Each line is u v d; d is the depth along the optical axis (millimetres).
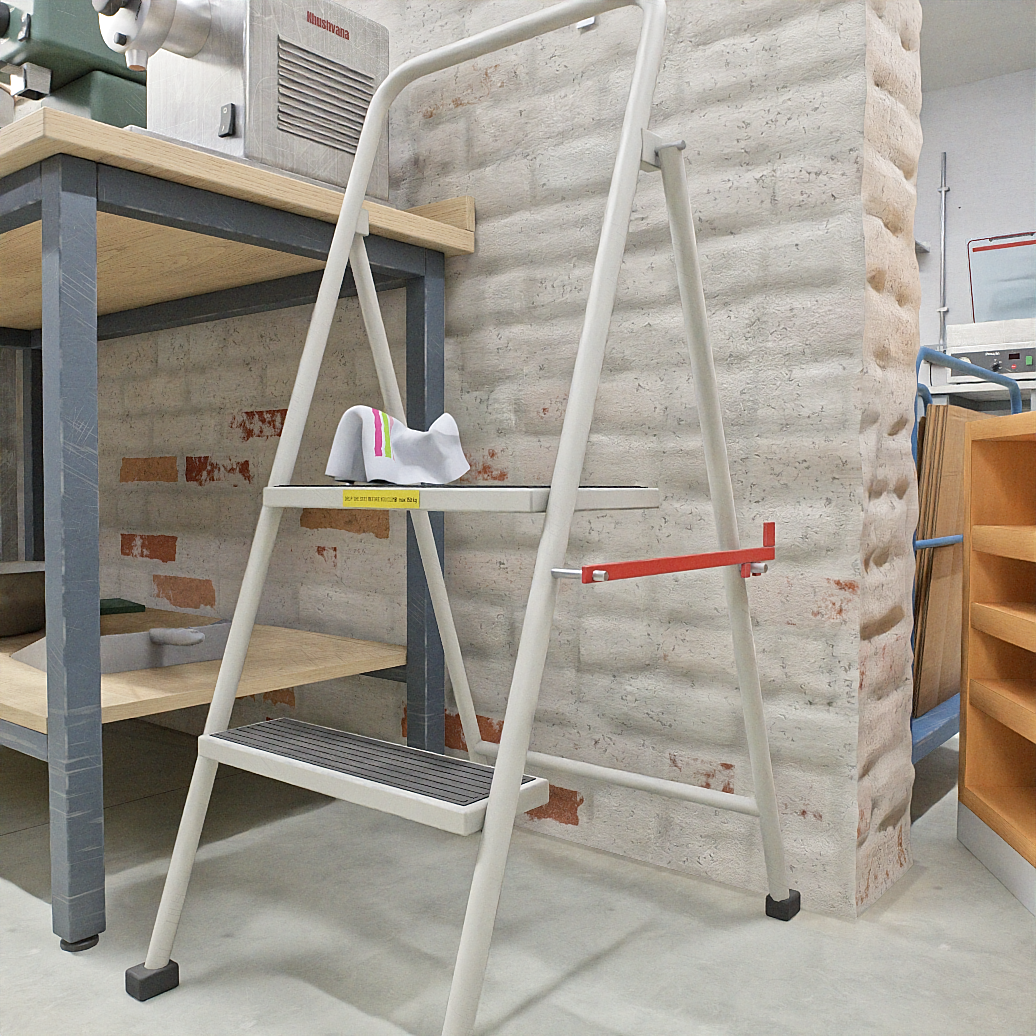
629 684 1276
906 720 1232
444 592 1261
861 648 1096
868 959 997
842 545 1102
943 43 4037
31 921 1077
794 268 1121
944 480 1422
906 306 1204
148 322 1822
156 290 1684
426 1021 882
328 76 1274
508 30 1013
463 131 1434
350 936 1049
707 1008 905
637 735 1279
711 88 1180
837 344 1097
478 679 1439
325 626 1650
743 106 1160
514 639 1398
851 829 1097
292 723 997
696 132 1196
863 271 1073
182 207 1080
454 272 1450
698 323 910
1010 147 4333
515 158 1374
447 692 1482
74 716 997
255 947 1022
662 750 1253
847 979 957
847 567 1097
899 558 1192
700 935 1053
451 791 778
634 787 1164
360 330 1574
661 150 871
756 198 1148
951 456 1438
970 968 976
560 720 1348
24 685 1174
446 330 1466
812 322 1112
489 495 817
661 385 1241
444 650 1283
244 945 1026
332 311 1076
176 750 1778
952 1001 913
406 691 1536
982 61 4205
